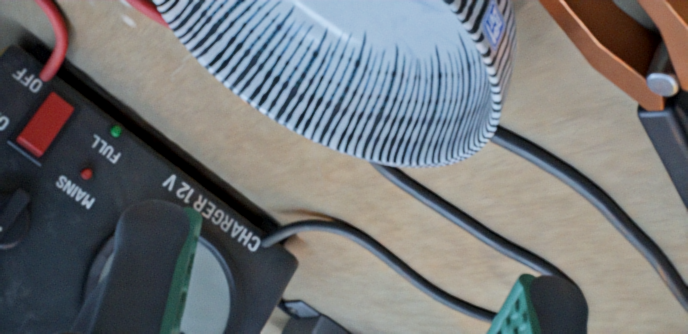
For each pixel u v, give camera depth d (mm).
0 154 411
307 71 286
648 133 246
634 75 230
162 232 142
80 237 424
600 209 309
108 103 463
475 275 421
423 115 271
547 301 152
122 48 400
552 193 328
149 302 132
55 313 412
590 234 339
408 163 266
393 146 271
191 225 147
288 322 618
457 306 451
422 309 492
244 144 423
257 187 459
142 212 145
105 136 439
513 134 307
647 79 225
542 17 252
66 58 440
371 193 401
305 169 413
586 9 225
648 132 245
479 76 255
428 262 435
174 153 476
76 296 418
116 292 133
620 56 228
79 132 432
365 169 384
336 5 280
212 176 477
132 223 142
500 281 413
